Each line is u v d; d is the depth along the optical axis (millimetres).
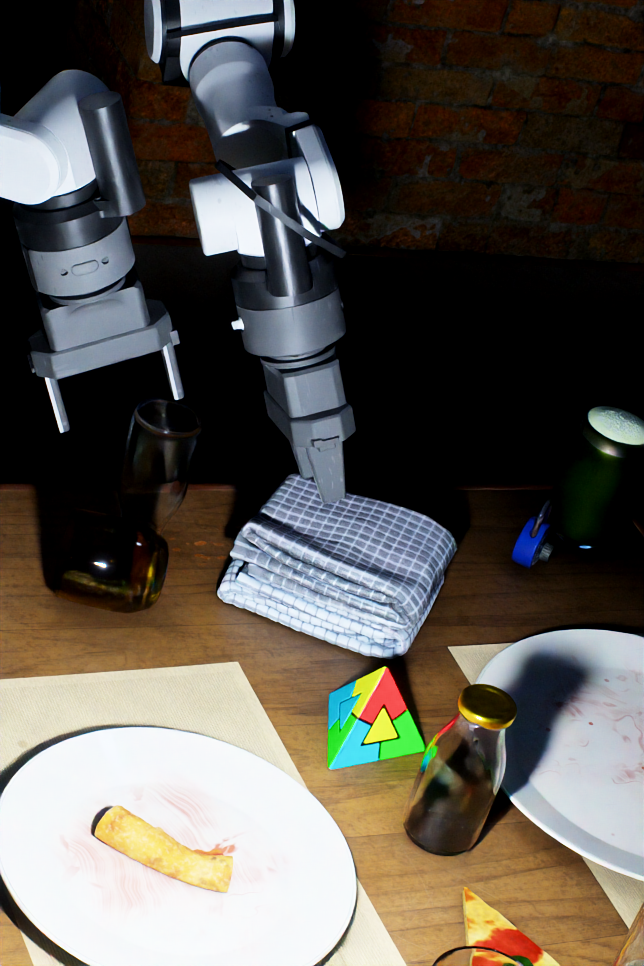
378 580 1671
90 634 1637
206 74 1728
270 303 1617
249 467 3309
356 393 3602
